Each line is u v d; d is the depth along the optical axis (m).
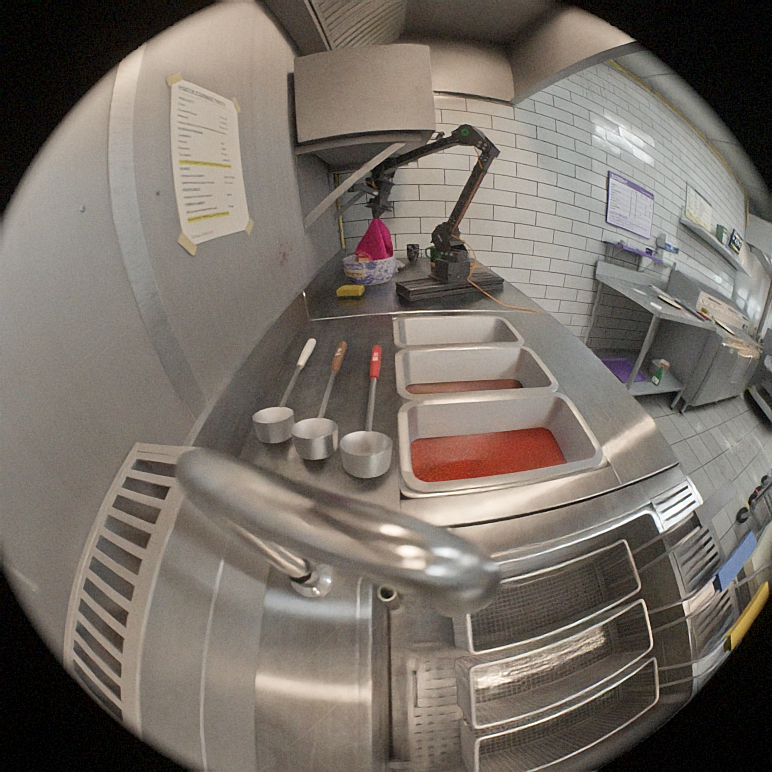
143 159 0.116
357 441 0.363
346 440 0.349
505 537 0.257
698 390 1.178
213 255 0.313
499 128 0.904
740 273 0.917
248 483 0.065
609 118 0.622
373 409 0.442
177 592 0.103
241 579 0.183
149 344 0.208
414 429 0.467
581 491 0.283
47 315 0.069
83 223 0.080
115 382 0.160
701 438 1.155
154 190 0.157
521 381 0.602
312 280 0.793
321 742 0.077
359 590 0.224
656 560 0.180
